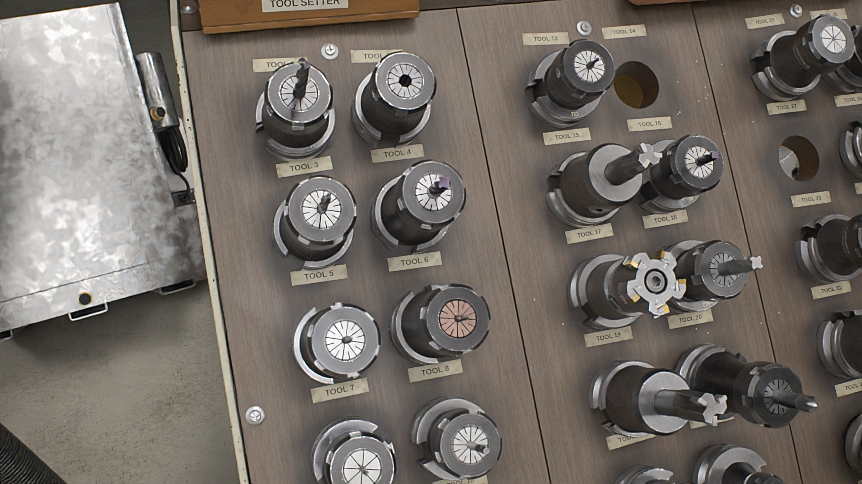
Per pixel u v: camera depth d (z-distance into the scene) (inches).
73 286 70.21
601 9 27.86
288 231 21.04
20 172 68.75
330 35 25.43
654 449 25.69
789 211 28.31
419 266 24.87
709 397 20.56
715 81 28.47
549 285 25.76
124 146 72.48
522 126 26.44
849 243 25.71
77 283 70.36
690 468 25.87
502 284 25.40
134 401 75.91
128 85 72.78
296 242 22.28
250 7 23.98
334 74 25.25
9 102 68.54
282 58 24.94
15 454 43.21
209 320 86.53
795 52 26.77
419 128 24.57
